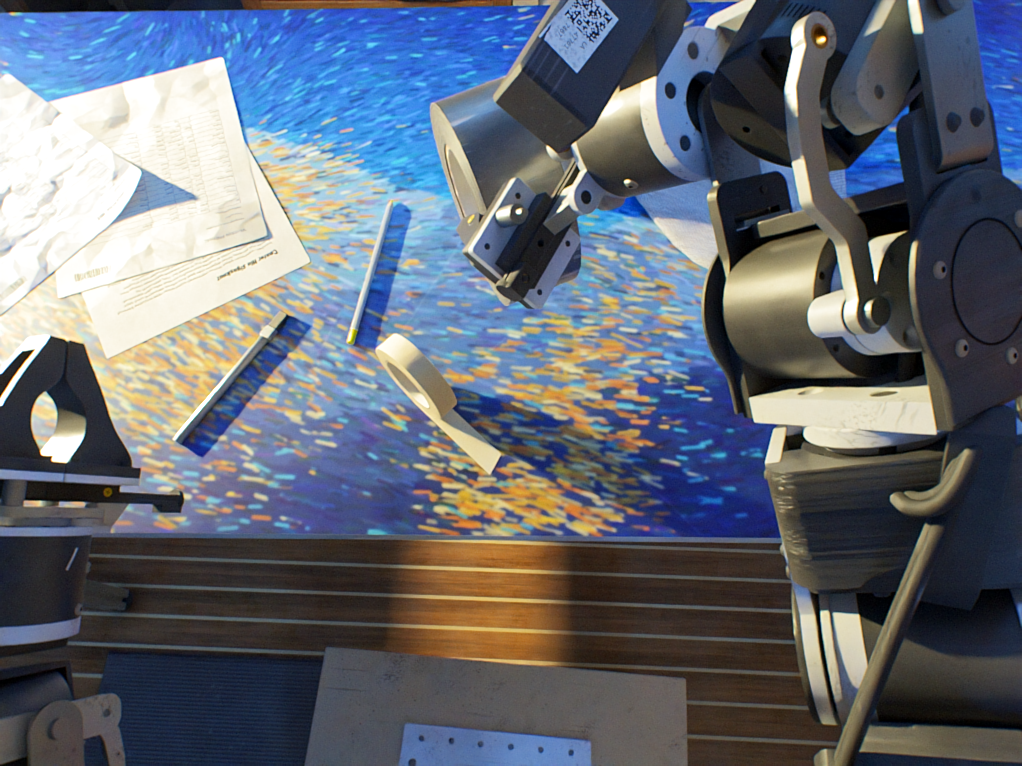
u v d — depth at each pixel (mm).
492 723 810
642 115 260
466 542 1372
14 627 317
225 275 694
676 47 256
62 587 334
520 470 603
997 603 233
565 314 664
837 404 231
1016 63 775
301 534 589
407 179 736
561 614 1311
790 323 234
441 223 712
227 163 751
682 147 263
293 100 787
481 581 1340
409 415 627
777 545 1351
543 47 208
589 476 599
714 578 1329
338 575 1353
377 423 625
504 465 606
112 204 731
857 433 228
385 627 1312
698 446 607
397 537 594
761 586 1321
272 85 797
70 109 791
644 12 222
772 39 205
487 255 308
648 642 1287
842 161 226
